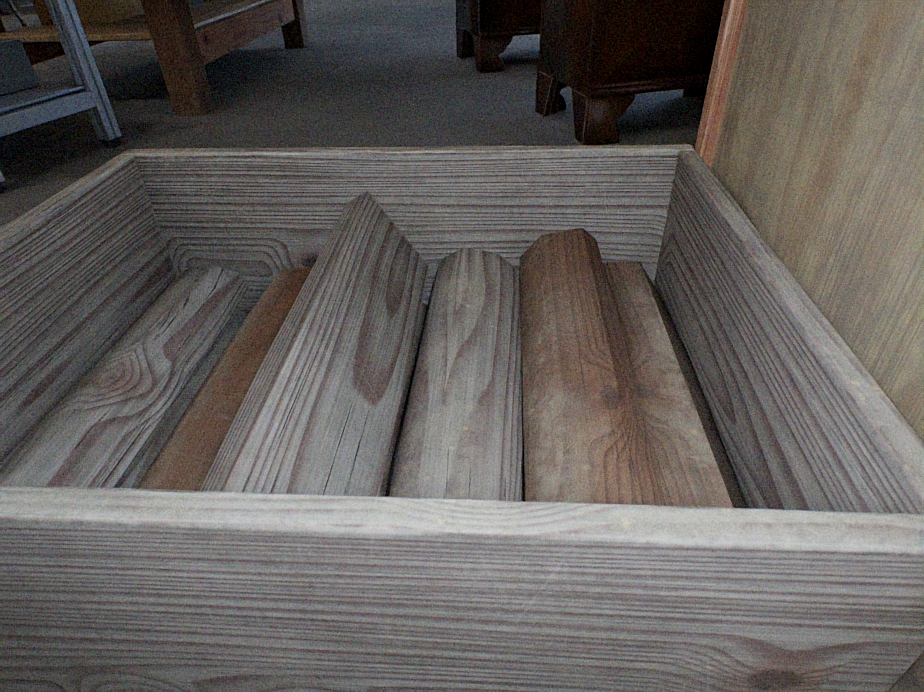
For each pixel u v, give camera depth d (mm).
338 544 241
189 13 1641
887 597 239
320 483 357
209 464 429
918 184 314
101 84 1437
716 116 605
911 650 261
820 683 283
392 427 449
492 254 650
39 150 1504
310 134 1550
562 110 1668
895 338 331
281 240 679
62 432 456
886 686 281
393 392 471
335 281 470
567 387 431
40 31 1684
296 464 346
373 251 548
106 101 1457
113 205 595
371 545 240
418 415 458
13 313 475
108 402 489
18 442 482
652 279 678
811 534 227
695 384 497
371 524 236
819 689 287
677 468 400
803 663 274
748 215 533
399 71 2146
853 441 288
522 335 536
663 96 1760
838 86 392
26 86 1392
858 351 365
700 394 489
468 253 642
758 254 409
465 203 638
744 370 420
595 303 508
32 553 260
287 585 262
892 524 229
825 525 230
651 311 561
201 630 291
